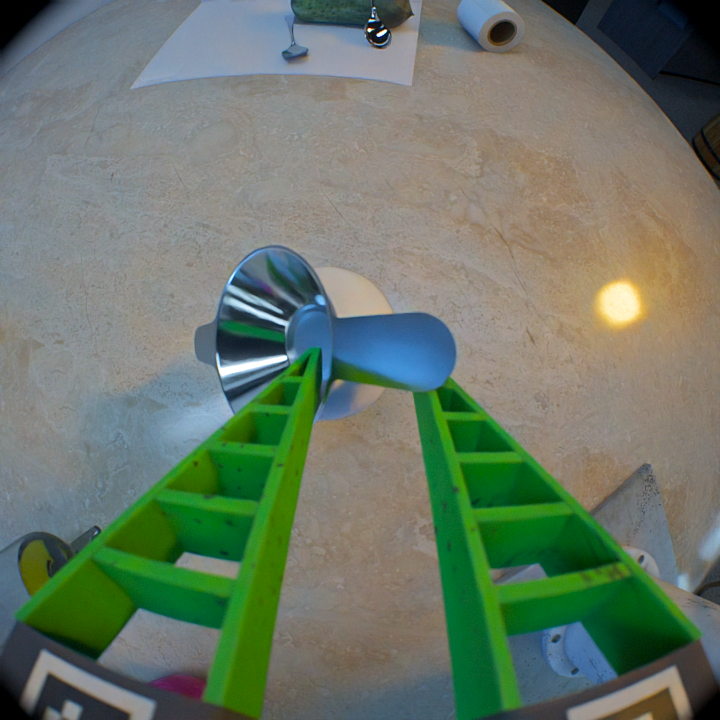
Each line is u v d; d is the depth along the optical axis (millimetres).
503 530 51
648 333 241
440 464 66
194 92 257
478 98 268
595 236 251
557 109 274
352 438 219
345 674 193
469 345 231
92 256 228
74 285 224
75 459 205
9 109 258
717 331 248
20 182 237
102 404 213
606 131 276
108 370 216
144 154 244
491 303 236
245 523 51
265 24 274
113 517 201
